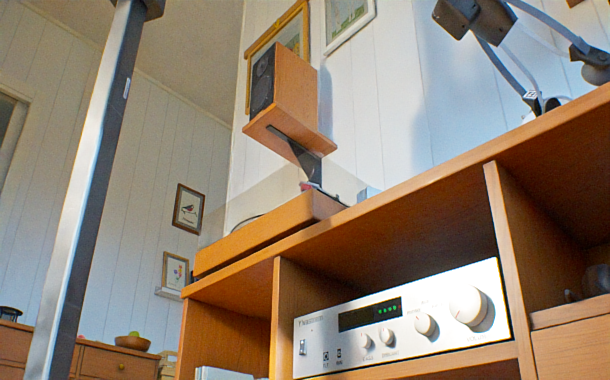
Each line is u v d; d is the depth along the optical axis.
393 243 0.832
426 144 1.243
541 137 0.570
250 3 2.409
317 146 1.500
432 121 1.253
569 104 0.546
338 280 0.992
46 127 2.829
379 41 1.527
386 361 0.672
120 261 2.922
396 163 1.302
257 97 1.463
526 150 0.593
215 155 3.783
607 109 0.524
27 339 2.066
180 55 3.339
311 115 1.477
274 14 2.163
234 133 2.081
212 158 3.749
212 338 1.112
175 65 3.420
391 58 1.456
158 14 0.777
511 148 0.590
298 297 0.889
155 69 3.457
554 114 0.557
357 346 0.716
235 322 1.175
